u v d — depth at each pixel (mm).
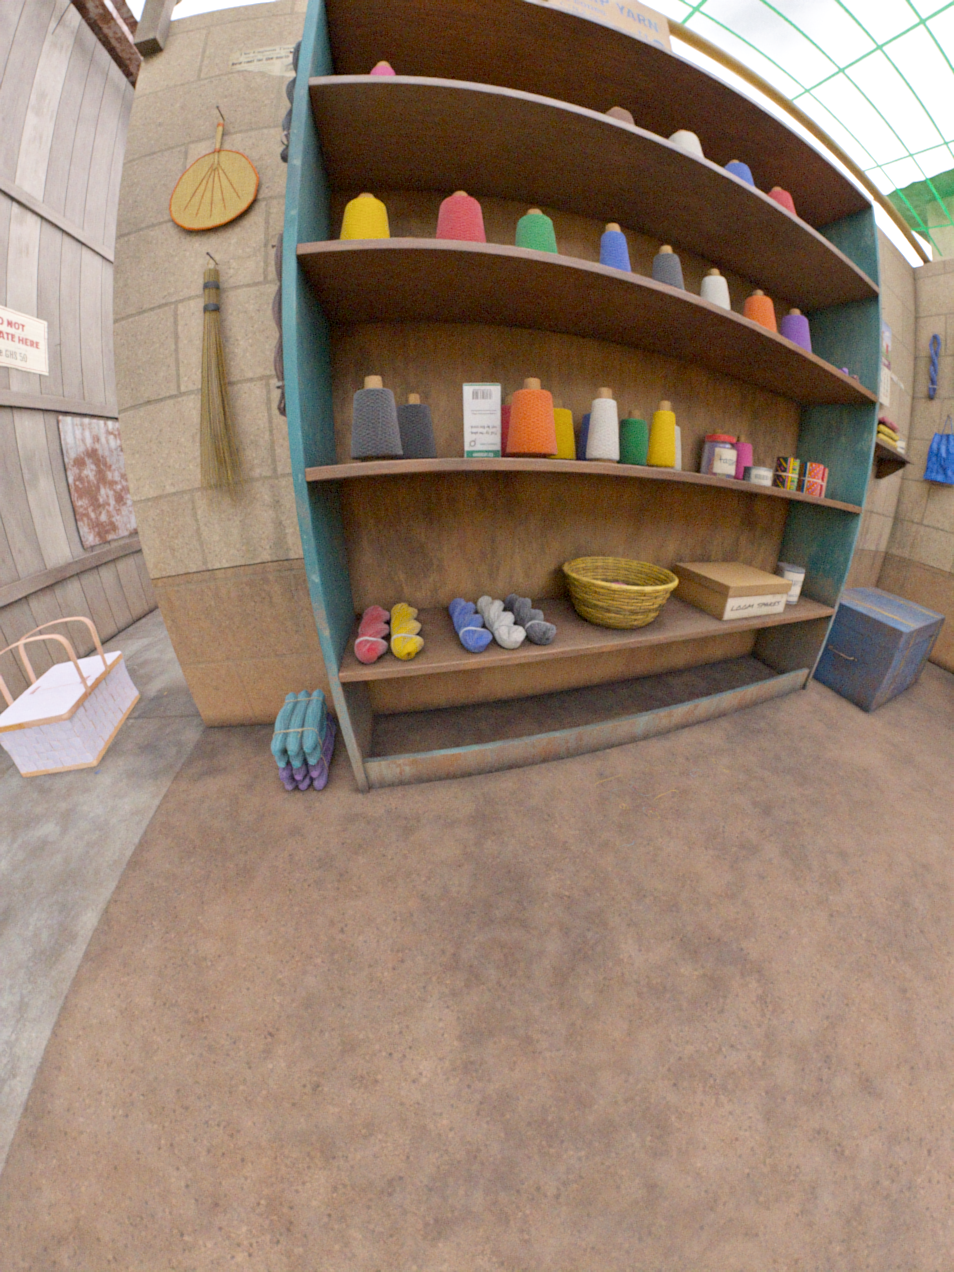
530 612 764
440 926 486
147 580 1907
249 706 933
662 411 604
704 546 1011
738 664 1235
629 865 571
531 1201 121
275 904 491
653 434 632
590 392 761
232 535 742
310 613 864
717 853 558
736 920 426
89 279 906
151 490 645
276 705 950
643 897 506
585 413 782
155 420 583
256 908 477
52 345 849
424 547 849
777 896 441
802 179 361
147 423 580
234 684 896
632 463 754
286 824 660
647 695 1091
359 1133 191
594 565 924
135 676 1186
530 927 480
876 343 528
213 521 717
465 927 484
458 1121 216
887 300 698
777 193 368
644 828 645
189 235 413
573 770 819
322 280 412
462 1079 267
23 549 928
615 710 1030
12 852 394
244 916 458
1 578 815
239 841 602
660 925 452
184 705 1031
